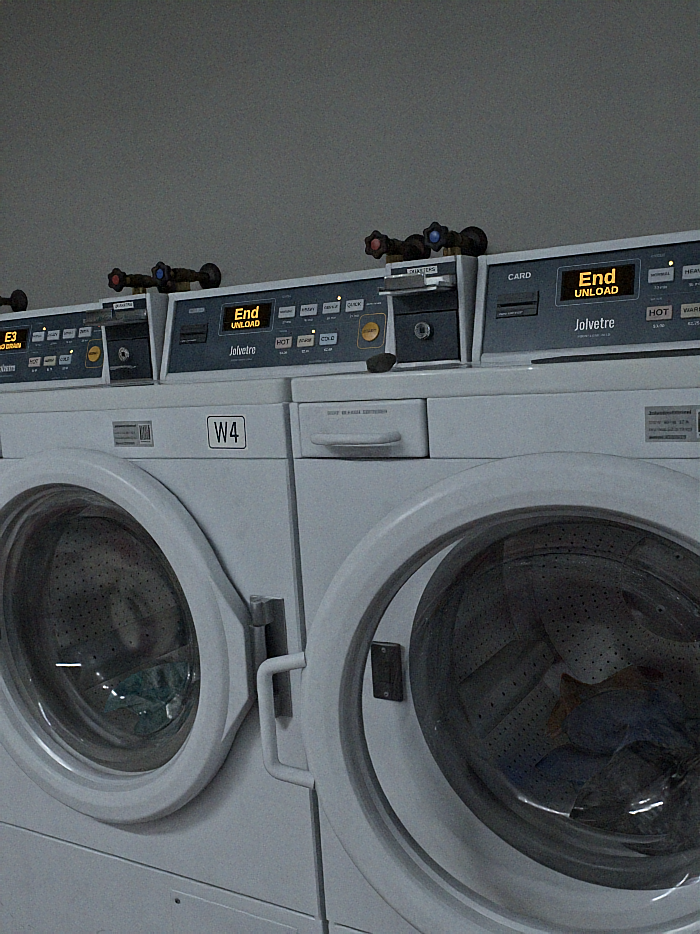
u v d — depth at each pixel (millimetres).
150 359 1892
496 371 935
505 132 1849
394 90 1958
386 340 1618
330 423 1037
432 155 1935
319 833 1150
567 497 804
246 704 1126
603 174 1763
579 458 803
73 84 2416
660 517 783
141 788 1228
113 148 2376
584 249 1456
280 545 1104
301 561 1091
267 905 1200
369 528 1037
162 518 1137
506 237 1877
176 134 2267
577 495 801
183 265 2312
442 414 972
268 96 2119
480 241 1894
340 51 2010
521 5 1799
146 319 1889
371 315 1653
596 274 1450
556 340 1466
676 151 1692
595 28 1735
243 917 1221
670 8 1665
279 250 2160
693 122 1671
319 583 1082
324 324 1702
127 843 1315
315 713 905
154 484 1164
